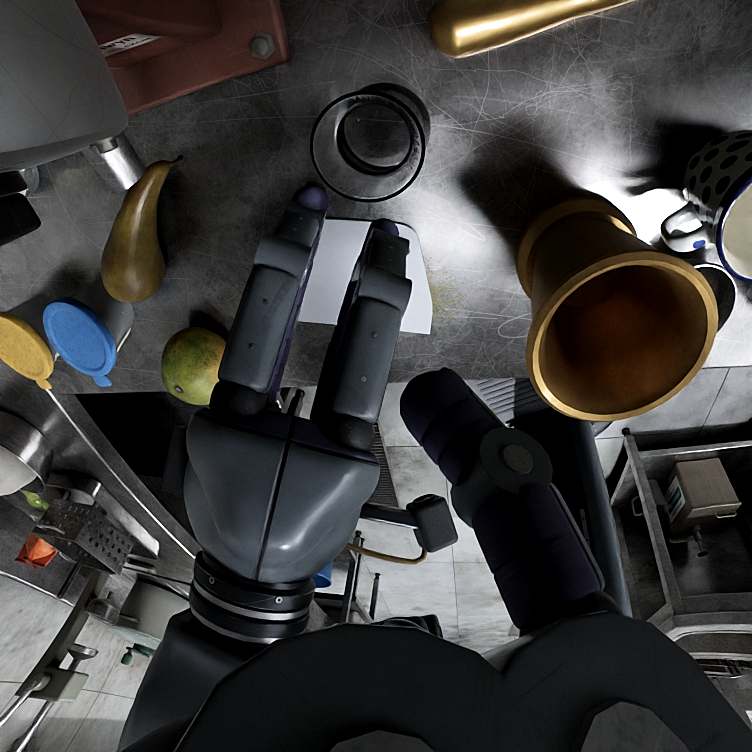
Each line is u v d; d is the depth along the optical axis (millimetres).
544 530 80
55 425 575
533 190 283
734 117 221
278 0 206
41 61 87
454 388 105
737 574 1380
